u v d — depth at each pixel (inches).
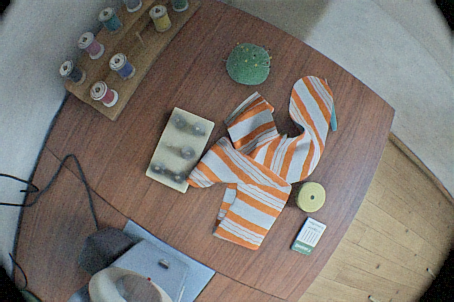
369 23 22.78
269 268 13.77
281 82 15.29
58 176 14.50
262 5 32.92
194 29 15.82
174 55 15.56
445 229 40.86
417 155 40.93
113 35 13.74
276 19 34.58
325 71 15.42
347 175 14.51
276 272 13.72
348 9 23.17
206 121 14.65
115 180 14.51
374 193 43.06
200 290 13.54
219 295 13.51
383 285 39.73
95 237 10.30
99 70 13.51
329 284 40.54
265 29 15.82
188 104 15.11
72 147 14.78
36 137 14.36
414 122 32.93
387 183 43.28
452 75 15.78
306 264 13.76
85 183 14.25
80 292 5.60
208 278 13.67
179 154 14.41
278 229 14.12
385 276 40.11
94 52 12.89
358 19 23.57
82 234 13.98
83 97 13.40
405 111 32.71
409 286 38.98
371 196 42.99
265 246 13.98
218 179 14.17
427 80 22.45
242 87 15.24
